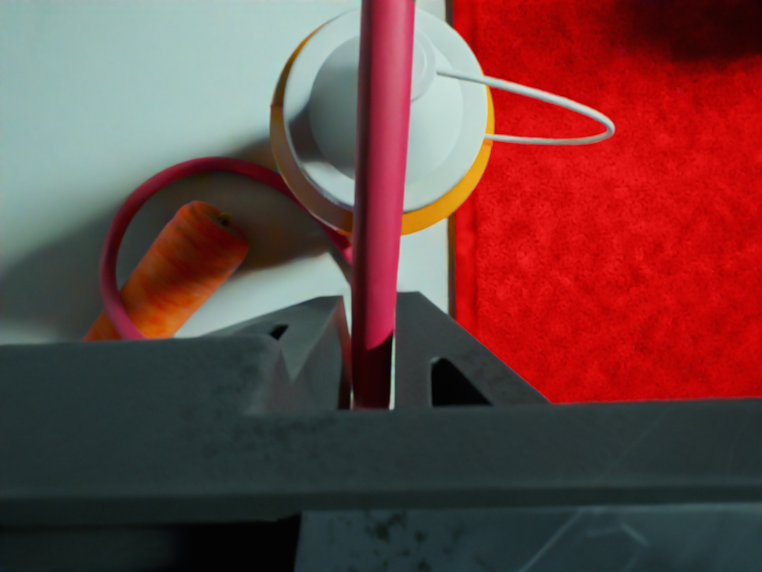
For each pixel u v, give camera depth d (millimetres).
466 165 119
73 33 267
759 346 286
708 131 274
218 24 267
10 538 52
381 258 80
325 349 79
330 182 119
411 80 73
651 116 272
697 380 288
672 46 269
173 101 271
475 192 275
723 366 287
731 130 274
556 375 286
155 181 267
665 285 282
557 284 281
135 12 266
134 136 272
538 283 280
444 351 86
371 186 75
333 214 139
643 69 270
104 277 252
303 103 117
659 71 270
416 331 90
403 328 91
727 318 284
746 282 282
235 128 273
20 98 269
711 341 285
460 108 117
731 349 286
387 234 79
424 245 281
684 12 267
